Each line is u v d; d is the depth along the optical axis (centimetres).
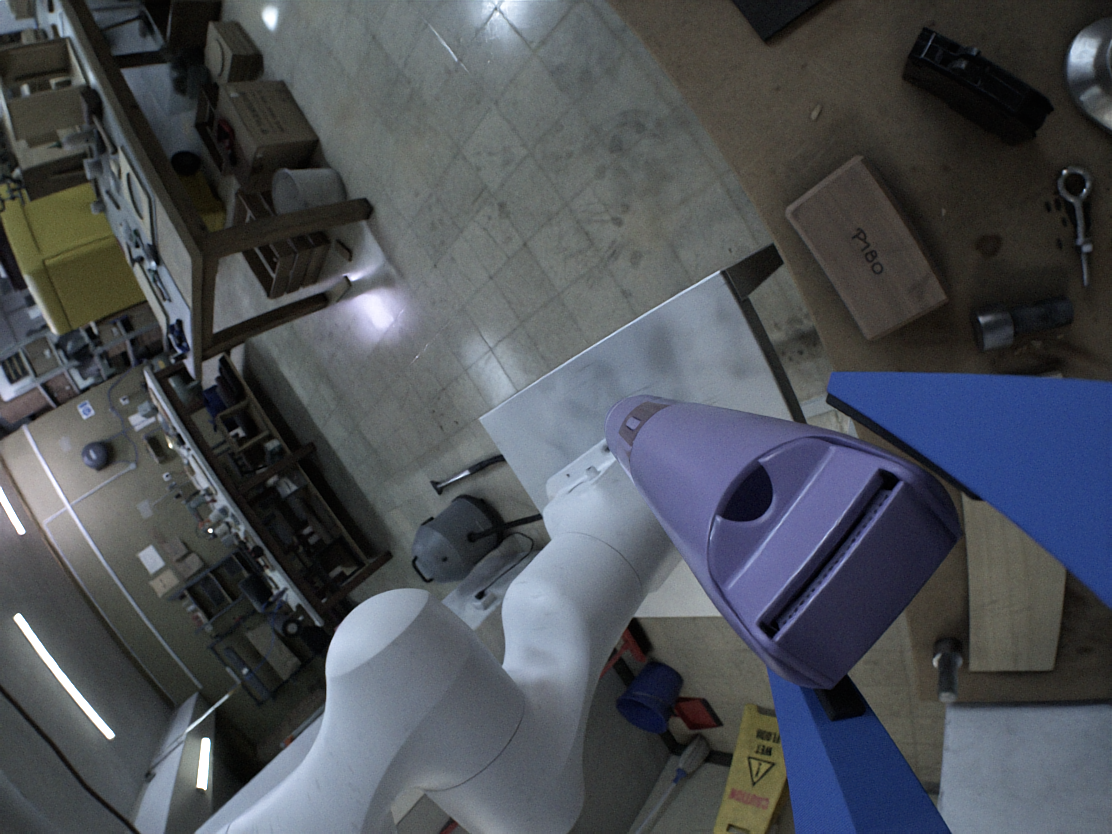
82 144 108.4
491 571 232.4
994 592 27.3
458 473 226.7
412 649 25.8
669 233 100.6
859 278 22.9
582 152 99.9
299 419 328.0
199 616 445.7
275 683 506.3
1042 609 24.6
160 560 450.7
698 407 10.5
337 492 362.4
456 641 28.0
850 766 5.1
